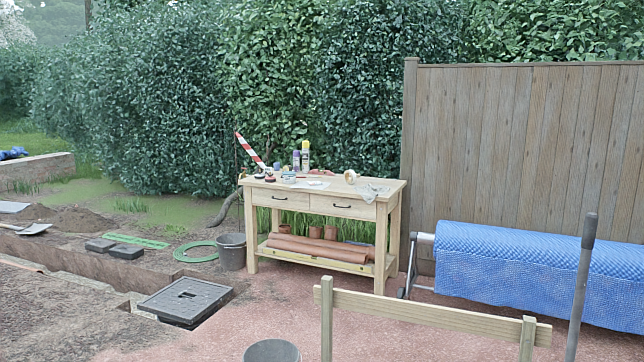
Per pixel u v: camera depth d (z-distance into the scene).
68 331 2.881
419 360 2.575
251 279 3.631
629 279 2.556
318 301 2.196
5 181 6.553
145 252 4.208
